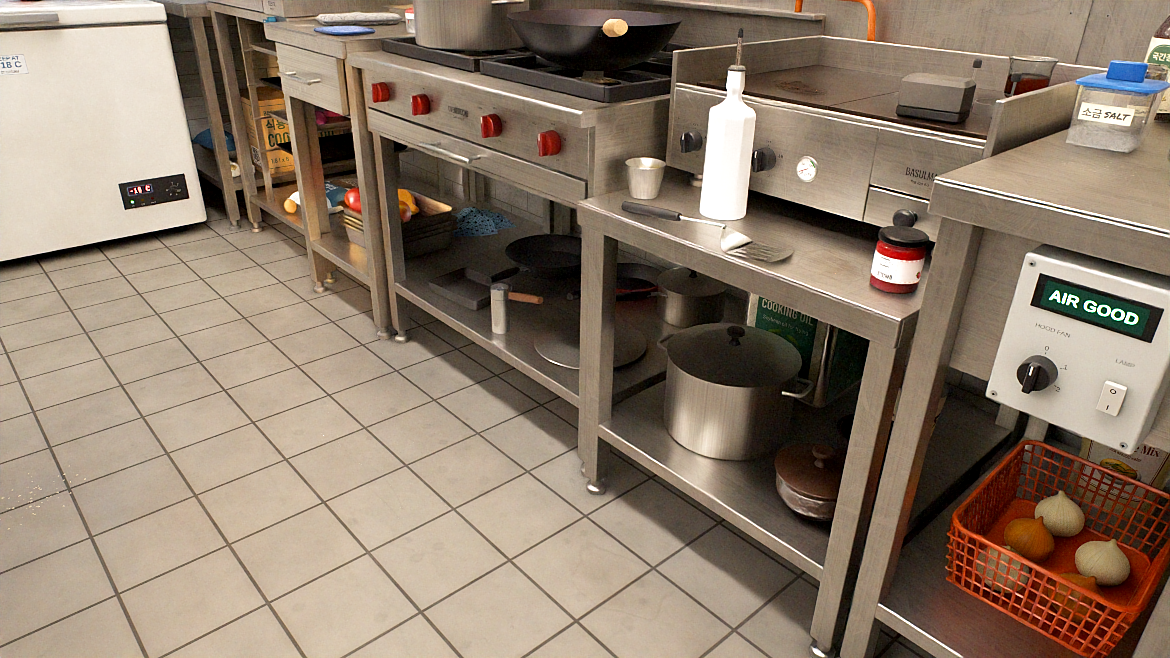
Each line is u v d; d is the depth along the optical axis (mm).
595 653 1335
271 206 2964
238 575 1479
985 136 1123
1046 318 870
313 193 2499
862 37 1702
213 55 3590
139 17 2729
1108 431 855
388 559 1525
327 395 2057
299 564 1508
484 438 1897
